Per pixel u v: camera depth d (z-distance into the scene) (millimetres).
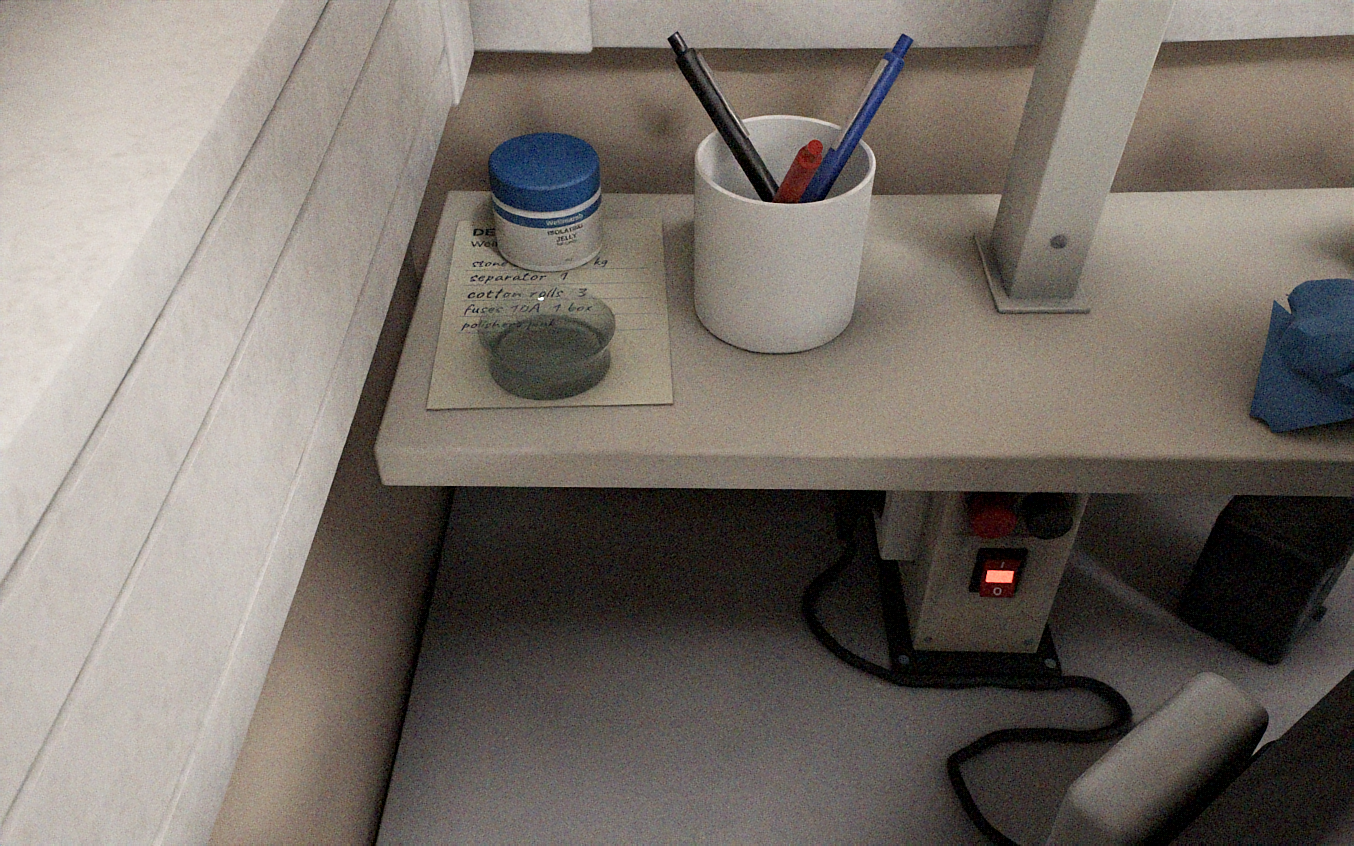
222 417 251
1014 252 546
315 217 312
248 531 266
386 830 604
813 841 600
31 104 251
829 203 478
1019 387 511
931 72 607
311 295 309
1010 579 627
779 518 766
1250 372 519
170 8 287
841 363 523
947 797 620
